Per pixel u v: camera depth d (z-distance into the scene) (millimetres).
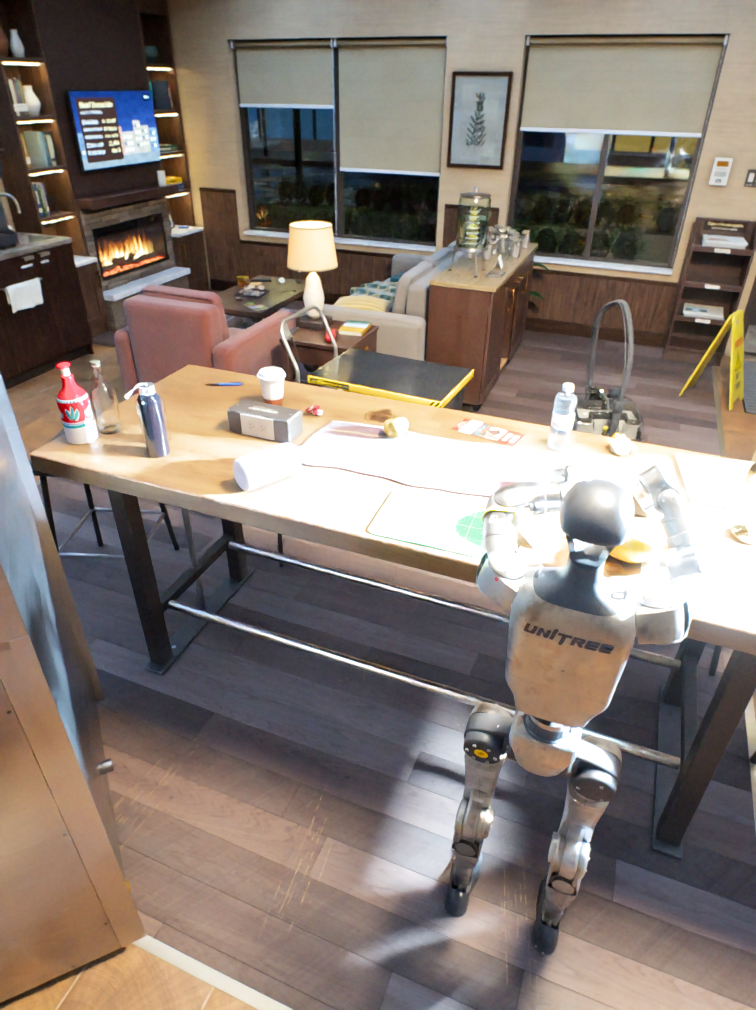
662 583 1433
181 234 6288
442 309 4021
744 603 1379
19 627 1041
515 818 1933
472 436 2030
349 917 1696
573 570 1062
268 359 4033
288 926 1676
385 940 1650
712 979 1580
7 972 1454
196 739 2157
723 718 1563
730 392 4374
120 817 1922
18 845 1276
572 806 1397
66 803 1277
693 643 2119
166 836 1875
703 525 1627
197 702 2287
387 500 1706
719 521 1643
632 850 1853
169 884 1762
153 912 1701
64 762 1223
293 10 5265
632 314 5453
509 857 1834
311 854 1836
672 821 1806
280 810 1948
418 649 2514
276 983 1568
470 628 2615
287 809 1951
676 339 5316
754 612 1355
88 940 1527
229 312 4897
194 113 6014
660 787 2009
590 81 4827
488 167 5287
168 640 2401
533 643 1118
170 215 6448
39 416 4240
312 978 1577
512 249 4457
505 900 1735
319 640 2550
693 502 1710
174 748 2126
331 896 1740
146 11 5420
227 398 2258
